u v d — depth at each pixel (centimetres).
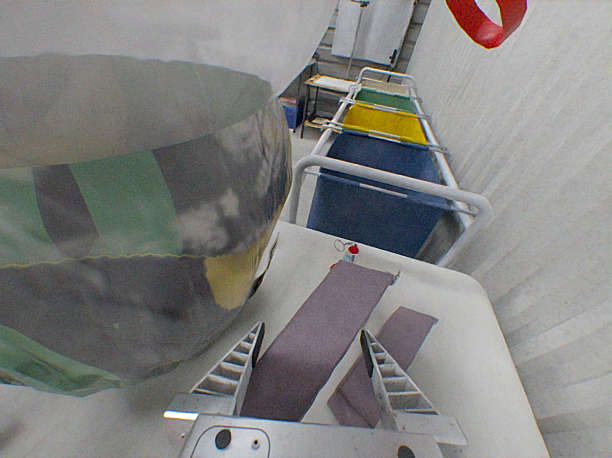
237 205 17.0
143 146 11.1
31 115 7.5
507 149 52.7
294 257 43.3
